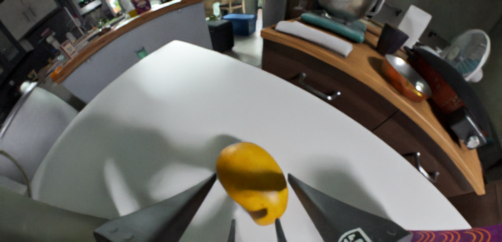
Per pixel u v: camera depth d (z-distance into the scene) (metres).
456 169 0.103
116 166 0.189
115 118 0.253
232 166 0.130
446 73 0.109
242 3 2.225
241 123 0.230
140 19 0.708
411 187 0.142
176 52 0.397
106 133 0.230
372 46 0.296
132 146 0.212
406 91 0.162
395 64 0.215
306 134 0.214
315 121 0.227
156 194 0.168
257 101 0.255
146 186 0.174
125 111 0.262
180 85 0.293
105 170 0.184
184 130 0.226
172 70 0.334
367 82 0.209
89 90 0.685
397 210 0.129
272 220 0.123
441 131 0.124
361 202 0.149
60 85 0.797
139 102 0.274
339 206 0.065
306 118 0.231
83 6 0.702
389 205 0.137
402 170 0.163
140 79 0.329
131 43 0.790
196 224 0.149
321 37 0.231
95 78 0.687
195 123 0.233
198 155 0.201
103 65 0.695
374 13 0.198
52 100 0.252
